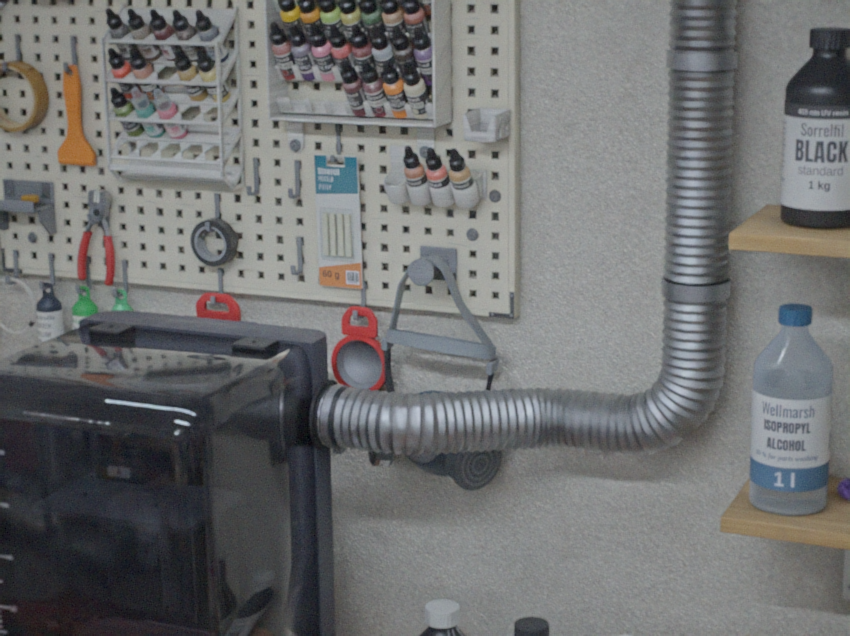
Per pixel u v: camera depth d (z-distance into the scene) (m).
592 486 2.118
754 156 1.939
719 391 2.022
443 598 2.243
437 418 1.971
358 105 2.061
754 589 2.062
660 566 2.106
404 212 2.134
